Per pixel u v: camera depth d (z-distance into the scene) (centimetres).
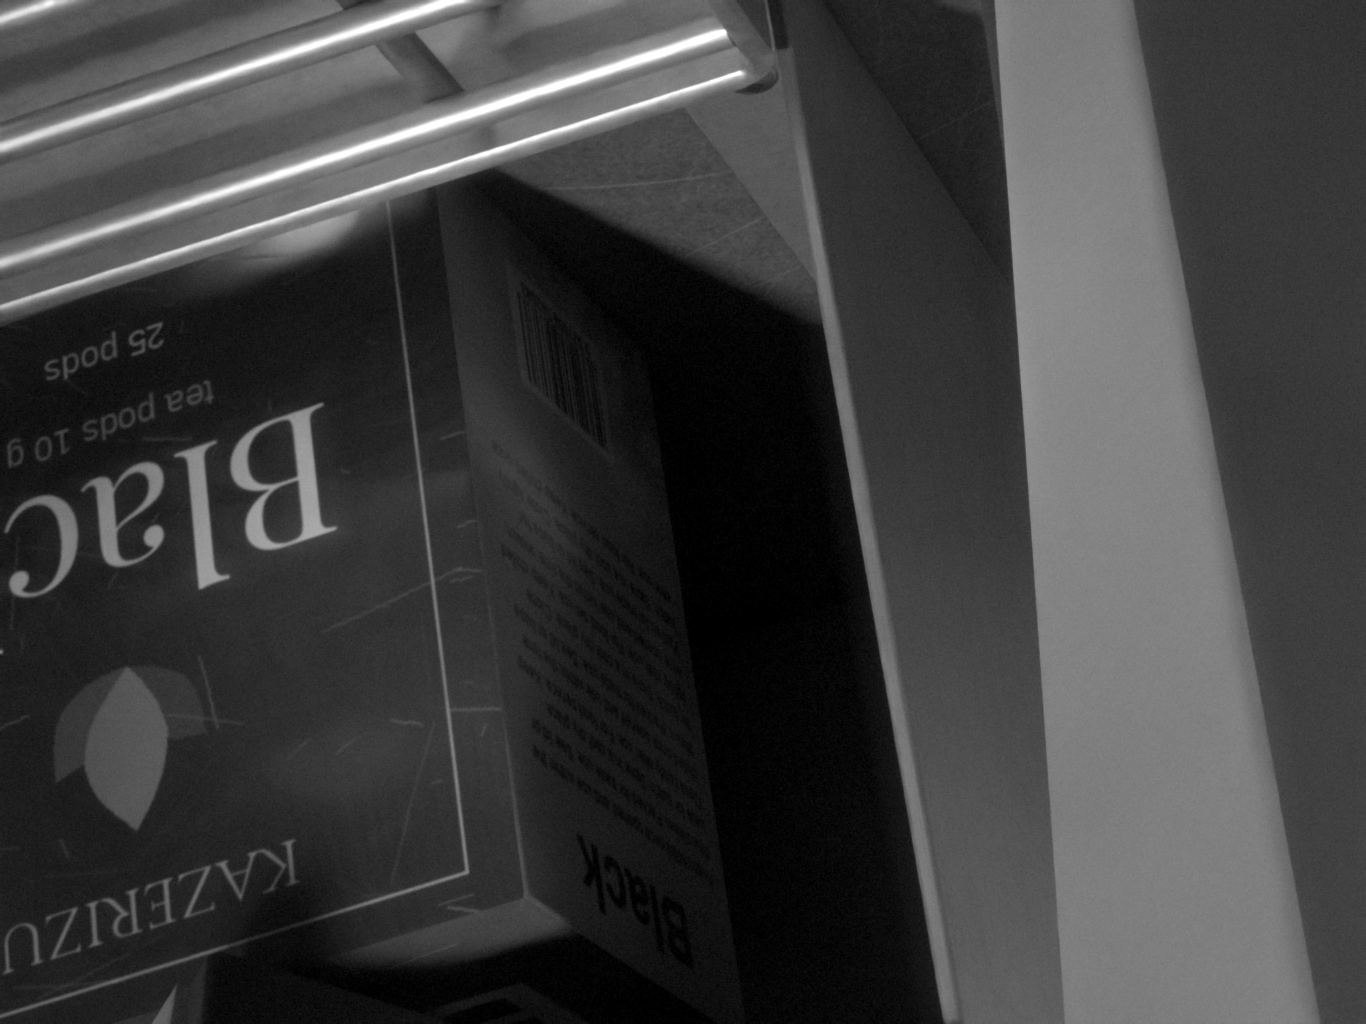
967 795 57.0
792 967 79.3
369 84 60.3
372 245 64.1
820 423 75.6
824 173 59.4
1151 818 5.7
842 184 60.4
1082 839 5.9
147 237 60.3
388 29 55.9
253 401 63.7
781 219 68.4
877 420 58.2
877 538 56.2
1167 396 6.2
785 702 81.6
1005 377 69.1
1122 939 5.6
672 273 69.7
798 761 81.0
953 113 66.7
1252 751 5.5
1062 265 6.9
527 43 59.8
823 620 82.1
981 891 56.1
